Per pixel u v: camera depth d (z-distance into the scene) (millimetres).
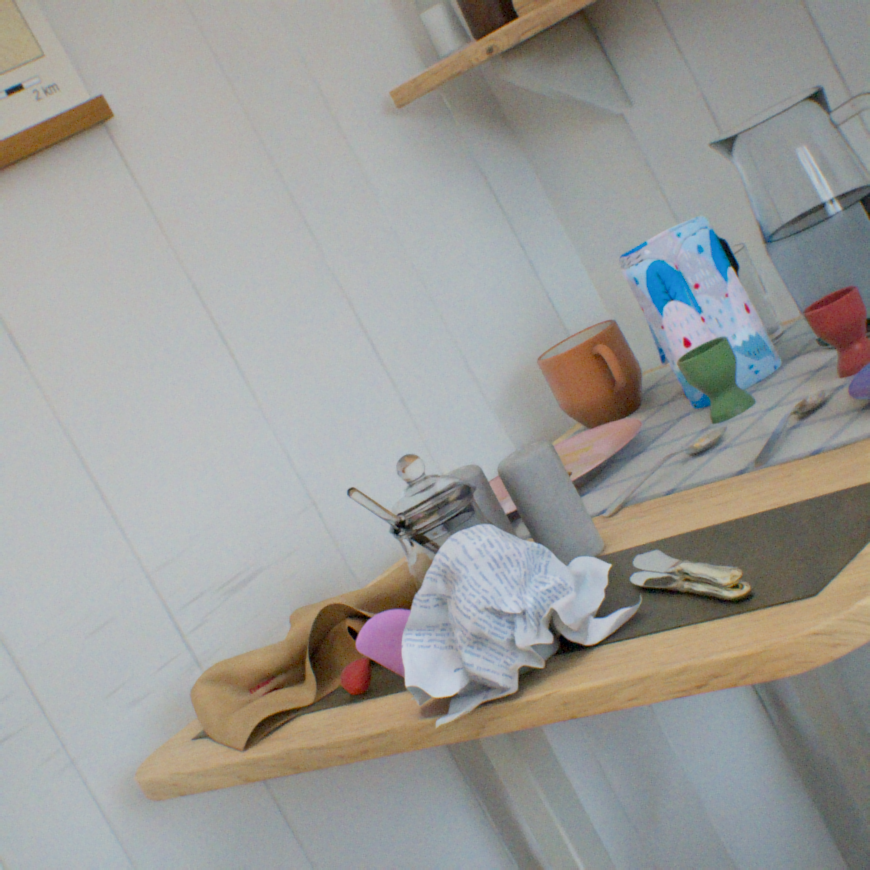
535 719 1347
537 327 2241
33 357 1826
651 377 2176
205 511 1906
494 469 2152
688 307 1862
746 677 1219
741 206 2148
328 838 1911
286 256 2038
